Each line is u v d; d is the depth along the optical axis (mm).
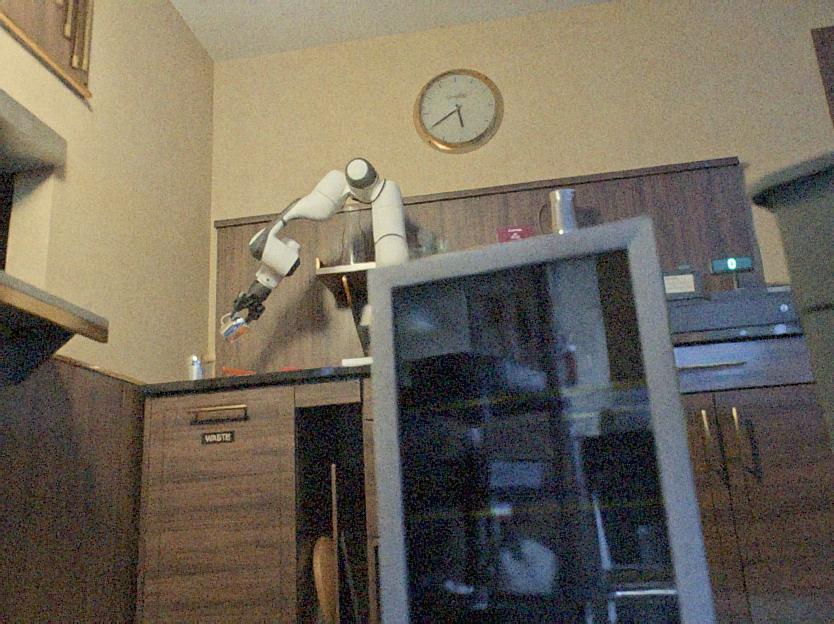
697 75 2998
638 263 1129
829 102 2864
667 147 2936
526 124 3055
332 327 2905
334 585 2350
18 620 1751
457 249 2913
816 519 1992
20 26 1941
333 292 2933
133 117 2572
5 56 1924
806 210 1040
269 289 2663
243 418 2309
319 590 2231
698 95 2974
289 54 3323
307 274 2981
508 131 3059
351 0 3033
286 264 2570
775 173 1057
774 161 2855
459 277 1233
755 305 2204
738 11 3046
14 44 1965
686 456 1041
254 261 3032
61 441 1978
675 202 2830
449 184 3035
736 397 2106
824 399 1003
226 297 3008
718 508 2036
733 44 3010
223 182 3199
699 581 998
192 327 2877
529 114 3065
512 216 2915
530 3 3123
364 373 2274
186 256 2885
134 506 2308
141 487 2360
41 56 2050
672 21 3079
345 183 2624
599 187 2892
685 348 2163
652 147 2945
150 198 2638
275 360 2905
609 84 3046
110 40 2466
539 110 3063
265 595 2157
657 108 2986
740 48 3001
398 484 1179
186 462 2300
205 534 2231
